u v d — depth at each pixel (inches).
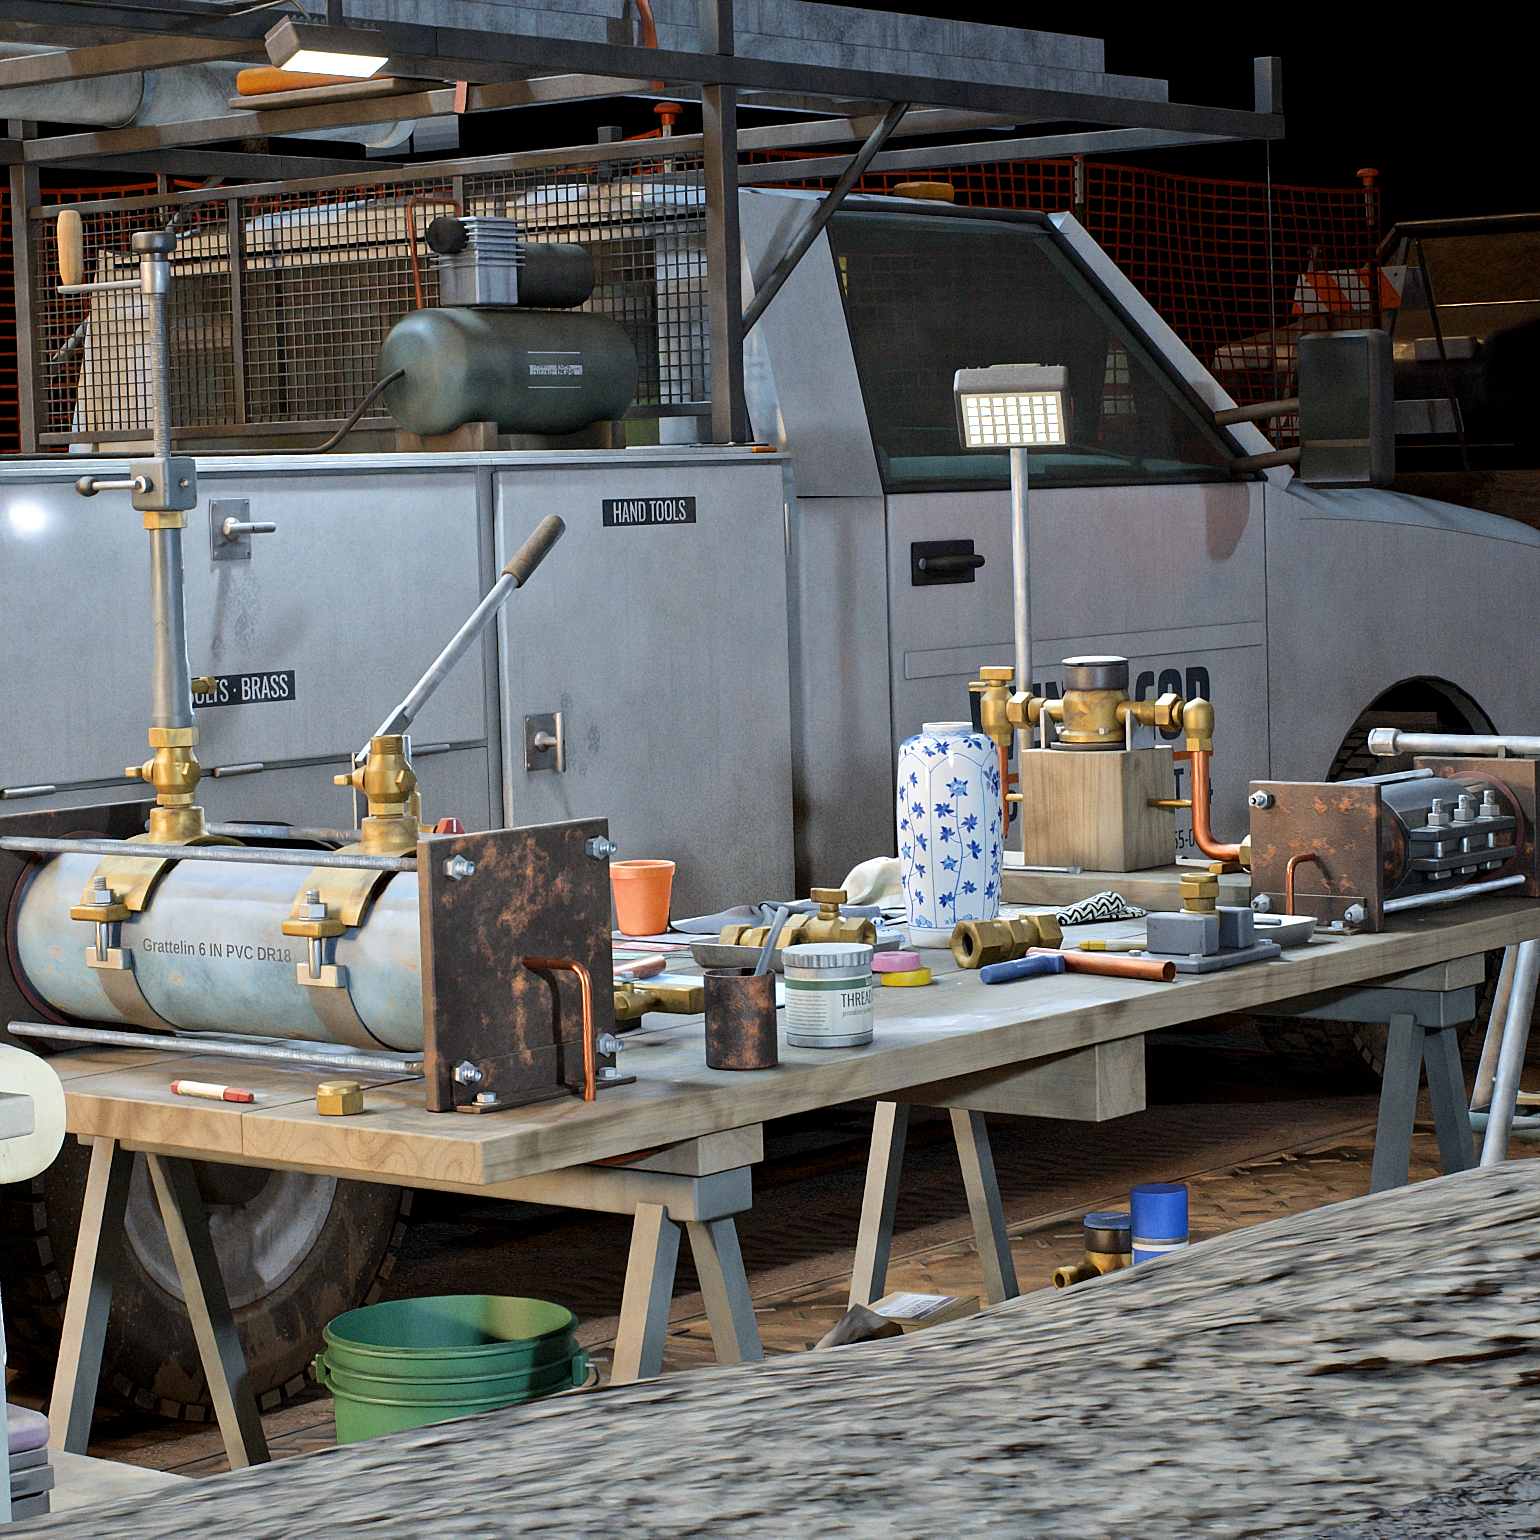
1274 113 319.76
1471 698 344.47
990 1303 200.98
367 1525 9.23
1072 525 294.65
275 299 293.53
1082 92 308.95
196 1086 134.82
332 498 231.44
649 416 270.43
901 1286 261.11
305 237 297.59
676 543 256.38
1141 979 158.78
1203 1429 10.33
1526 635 352.50
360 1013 134.21
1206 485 309.48
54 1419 151.27
